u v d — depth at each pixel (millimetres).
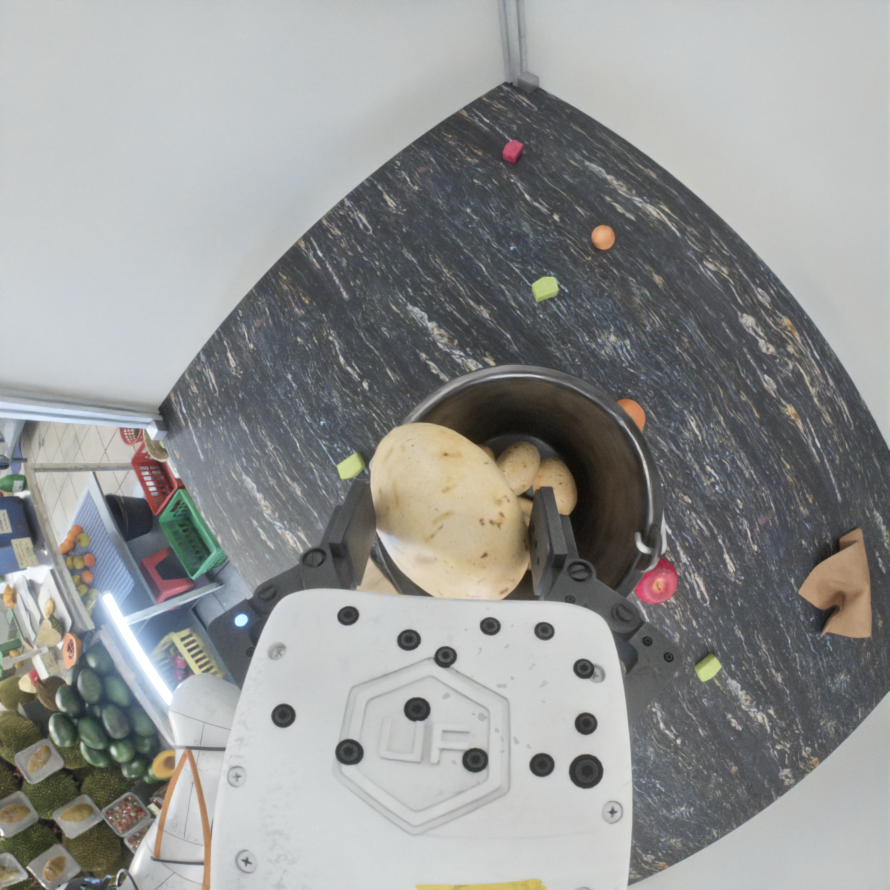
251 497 733
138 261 488
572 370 621
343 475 669
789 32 165
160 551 1570
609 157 615
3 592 1051
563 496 525
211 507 755
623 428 361
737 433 557
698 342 577
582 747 63
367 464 684
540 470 559
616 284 609
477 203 665
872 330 386
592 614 93
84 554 1352
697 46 297
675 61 352
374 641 87
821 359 517
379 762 61
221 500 750
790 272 500
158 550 1662
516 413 522
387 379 683
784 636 509
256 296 754
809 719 466
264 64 357
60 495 2014
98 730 672
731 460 558
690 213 580
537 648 84
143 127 316
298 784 55
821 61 163
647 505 352
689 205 581
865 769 305
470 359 655
